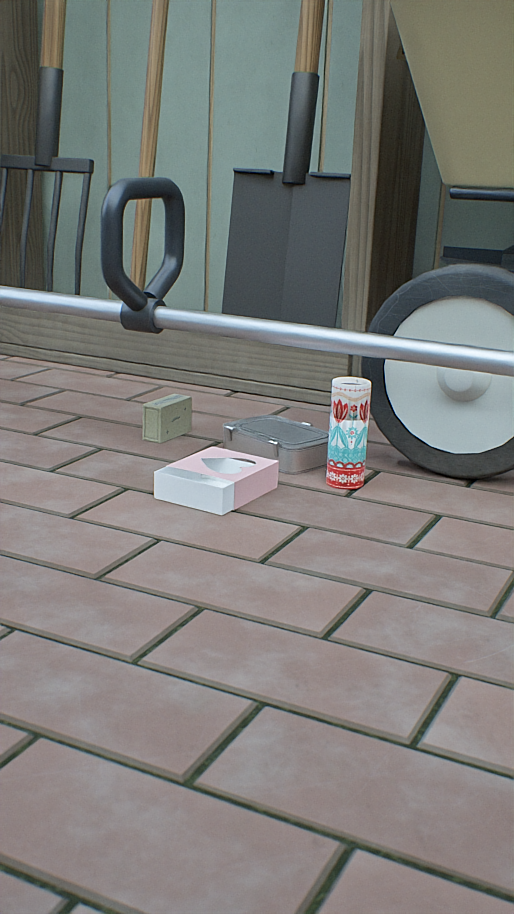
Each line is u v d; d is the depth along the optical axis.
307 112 1.410
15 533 0.894
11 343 1.593
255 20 1.560
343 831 0.524
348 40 1.504
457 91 1.053
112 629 0.727
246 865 0.495
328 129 1.553
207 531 0.919
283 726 0.617
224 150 1.639
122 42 1.671
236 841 0.512
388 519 0.968
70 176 1.783
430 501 1.022
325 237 1.424
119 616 0.747
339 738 0.607
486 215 1.480
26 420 1.249
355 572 0.842
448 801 0.552
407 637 0.735
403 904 0.475
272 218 1.460
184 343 1.450
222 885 0.481
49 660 0.681
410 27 1.046
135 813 0.530
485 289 1.017
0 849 0.499
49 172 1.801
